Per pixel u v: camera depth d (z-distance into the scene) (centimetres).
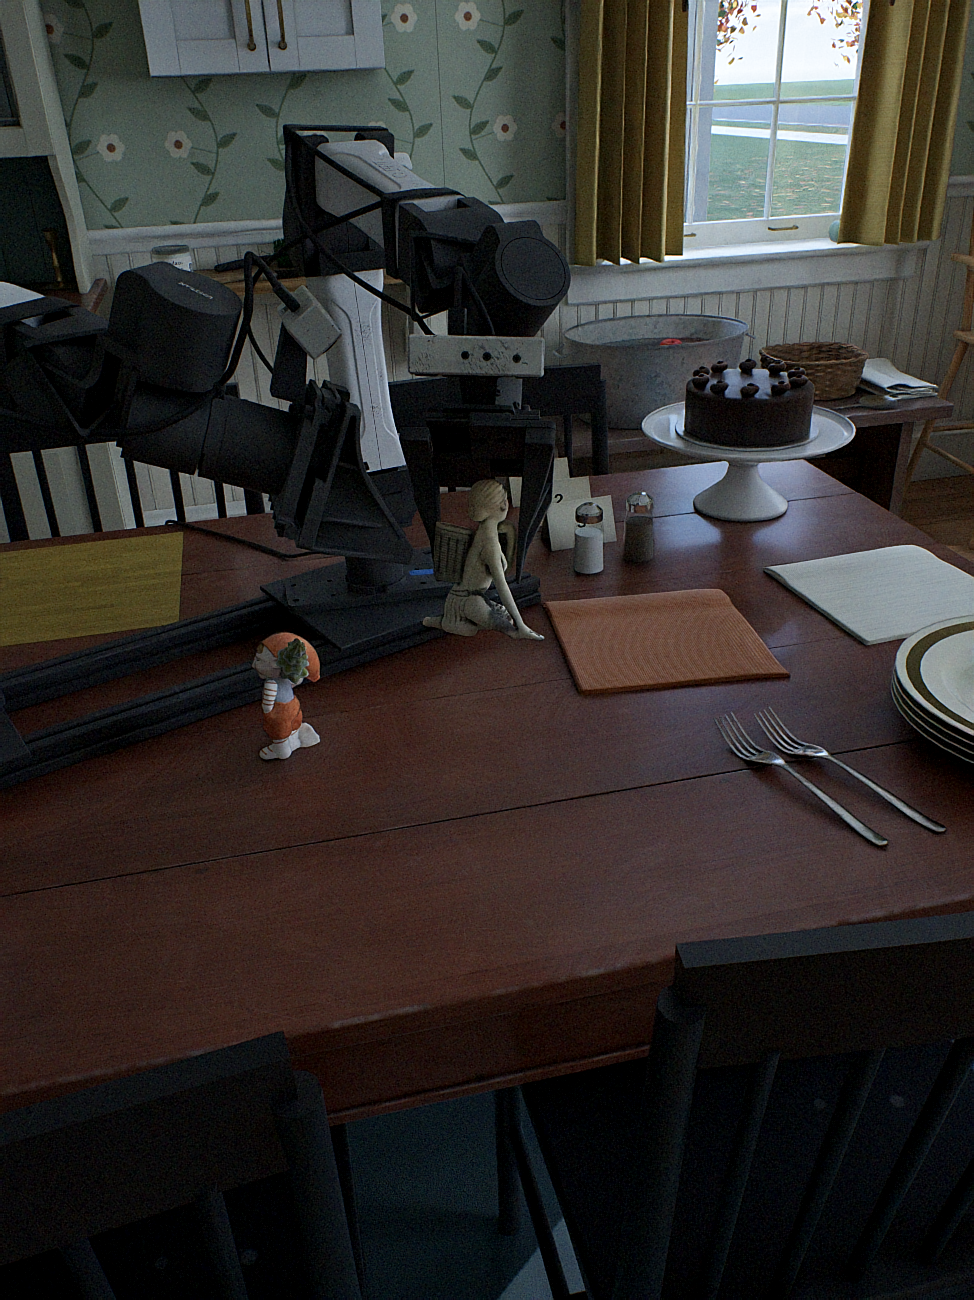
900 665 98.1
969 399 363.7
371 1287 129.0
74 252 259.4
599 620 118.1
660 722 99.9
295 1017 69.9
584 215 295.1
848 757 93.8
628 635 114.8
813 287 332.5
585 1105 97.1
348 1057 77.6
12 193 268.4
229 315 63.6
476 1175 141.7
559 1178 90.8
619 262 299.0
